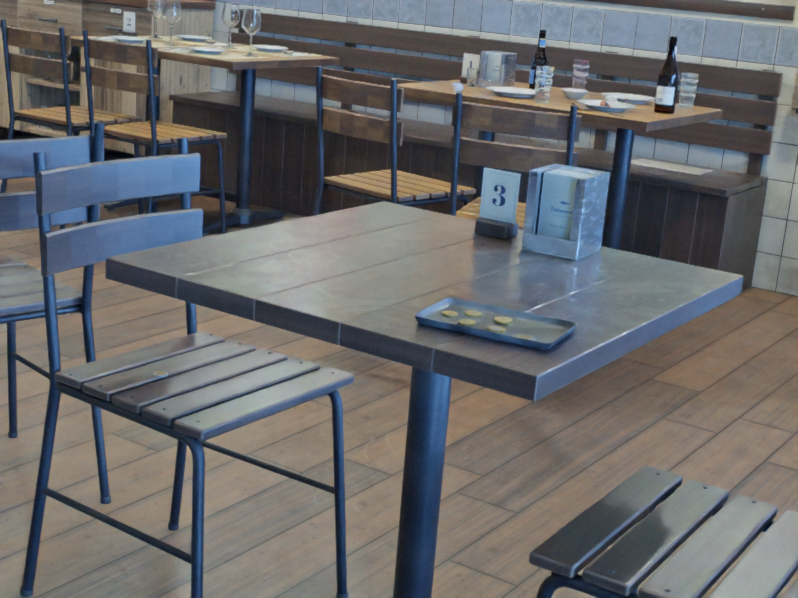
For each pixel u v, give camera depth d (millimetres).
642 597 1562
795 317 4691
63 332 3833
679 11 5072
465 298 1707
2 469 2833
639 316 1686
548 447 3222
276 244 1930
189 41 5653
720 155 5085
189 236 2394
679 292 1833
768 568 1640
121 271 1758
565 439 3286
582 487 2989
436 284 1768
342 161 5607
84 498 2721
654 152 5243
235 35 6346
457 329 1541
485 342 1515
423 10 5750
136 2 6112
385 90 3890
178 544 2548
